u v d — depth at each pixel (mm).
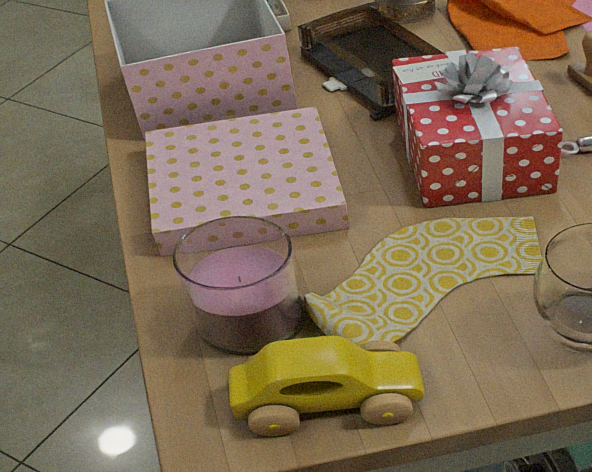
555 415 669
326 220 807
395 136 906
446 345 717
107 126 961
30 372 1852
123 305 1963
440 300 751
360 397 658
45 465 1687
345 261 792
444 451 676
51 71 2650
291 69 1005
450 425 665
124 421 1747
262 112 942
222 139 874
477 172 800
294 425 659
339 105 950
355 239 809
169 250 810
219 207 806
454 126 786
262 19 979
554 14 1022
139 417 1751
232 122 892
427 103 813
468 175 802
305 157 844
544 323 724
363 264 785
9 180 2303
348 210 836
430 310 743
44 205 2220
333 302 745
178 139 880
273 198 808
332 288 771
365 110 940
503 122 785
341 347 652
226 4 997
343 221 811
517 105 800
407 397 658
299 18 1081
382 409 650
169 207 812
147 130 926
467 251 782
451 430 661
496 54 859
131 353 1866
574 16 1030
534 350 706
